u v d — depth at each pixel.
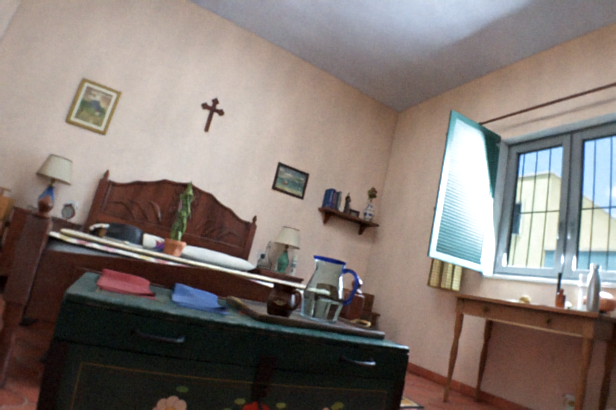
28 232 1.115
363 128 4.401
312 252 3.941
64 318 0.670
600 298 1.962
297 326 0.998
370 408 1.026
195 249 2.861
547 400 2.204
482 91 3.527
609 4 2.328
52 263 1.163
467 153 2.953
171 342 0.733
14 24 2.619
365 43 3.532
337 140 4.197
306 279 3.885
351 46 3.626
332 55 3.843
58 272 1.171
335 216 4.120
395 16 3.082
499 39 3.032
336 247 4.102
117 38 3.062
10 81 2.612
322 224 4.027
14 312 1.076
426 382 2.949
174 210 3.213
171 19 3.315
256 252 3.620
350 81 4.258
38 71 2.726
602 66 2.493
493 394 2.543
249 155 3.644
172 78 3.301
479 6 2.739
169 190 3.202
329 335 0.988
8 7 2.451
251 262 3.587
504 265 2.931
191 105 3.380
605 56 2.486
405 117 4.542
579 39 2.713
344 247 4.157
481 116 3.450
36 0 2.709
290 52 3.952
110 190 2.955
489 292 2.844
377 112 4.529
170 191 3.206
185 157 3.327
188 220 3.270
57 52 2.805
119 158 3.039
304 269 3.880
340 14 3.210
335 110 4.209
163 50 3.268
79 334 0.681
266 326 0.892
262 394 0.862
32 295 1.123
